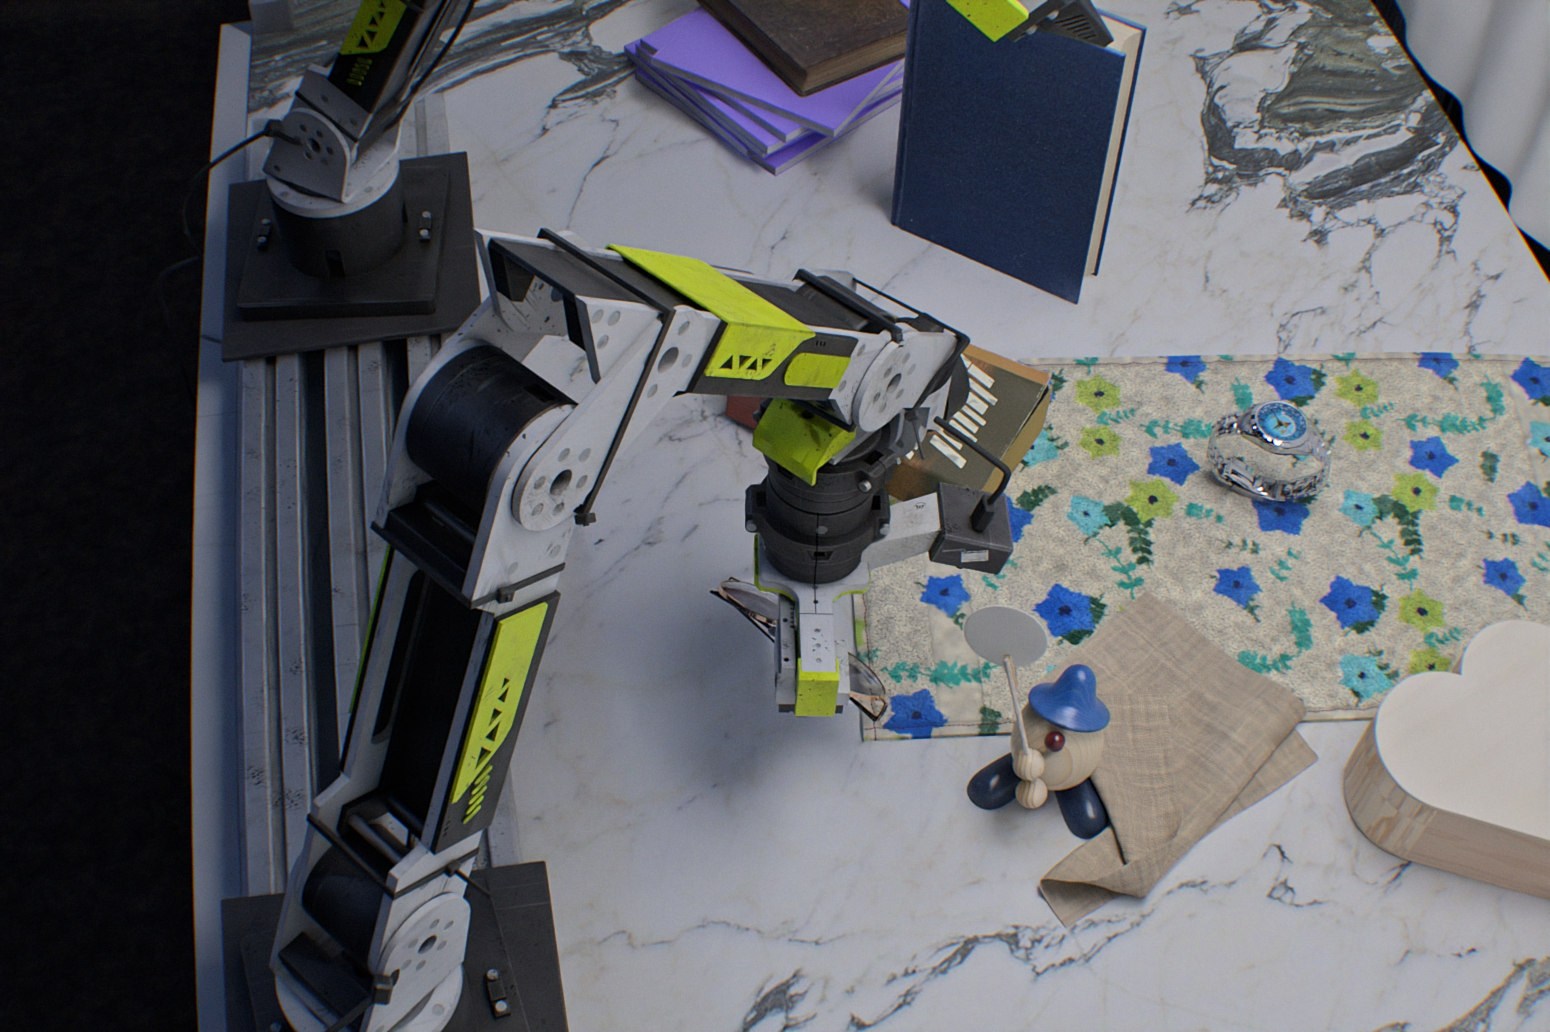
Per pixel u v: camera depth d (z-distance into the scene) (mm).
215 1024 987
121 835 2049
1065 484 1230
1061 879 1031
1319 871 1055
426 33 1112
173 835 2052
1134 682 1131
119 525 2330
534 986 957
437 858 799
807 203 1403
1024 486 1228
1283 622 1162
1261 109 1491
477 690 740
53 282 2612
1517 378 1301
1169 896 1045
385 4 1037
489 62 1509
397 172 1240
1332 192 1428
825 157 1437
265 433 1206
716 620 1163
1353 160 1454
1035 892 1047
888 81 1427
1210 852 1063
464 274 1285
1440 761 1021
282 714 1066
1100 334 1322
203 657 1141
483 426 680
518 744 1104
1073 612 1165
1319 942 1026
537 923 981
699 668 1140
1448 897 1043
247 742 1053
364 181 1218
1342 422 1269
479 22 1545
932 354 909
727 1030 992
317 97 1141
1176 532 1206
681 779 1091
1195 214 1406
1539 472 1244
